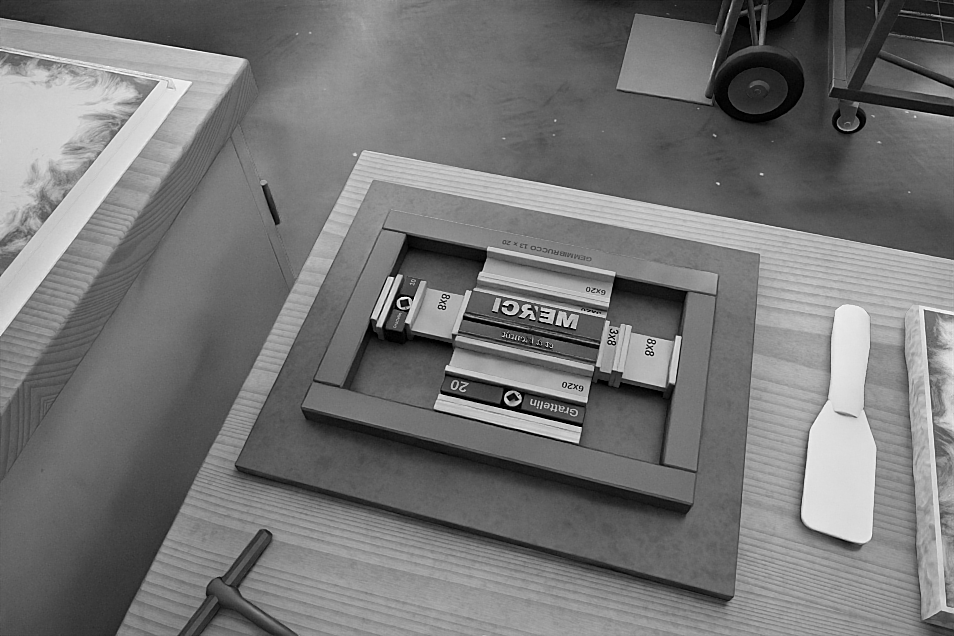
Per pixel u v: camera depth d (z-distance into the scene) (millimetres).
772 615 408
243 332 633
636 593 415
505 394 458
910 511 440
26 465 412
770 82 1697
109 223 443
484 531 426
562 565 424
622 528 426
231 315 606
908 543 429
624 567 414
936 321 492
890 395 484
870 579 418
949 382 466
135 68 525
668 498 420
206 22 2060
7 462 384
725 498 435
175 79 516
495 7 2083
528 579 420
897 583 417
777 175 1702
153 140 483
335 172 1723
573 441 439
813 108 1831
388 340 499
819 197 1662
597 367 464
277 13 2079
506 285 500
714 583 408
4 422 376
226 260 580
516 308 485
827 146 1754
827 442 457
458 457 452
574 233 552
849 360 485
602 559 416
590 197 586
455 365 474
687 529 425
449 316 495
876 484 450
